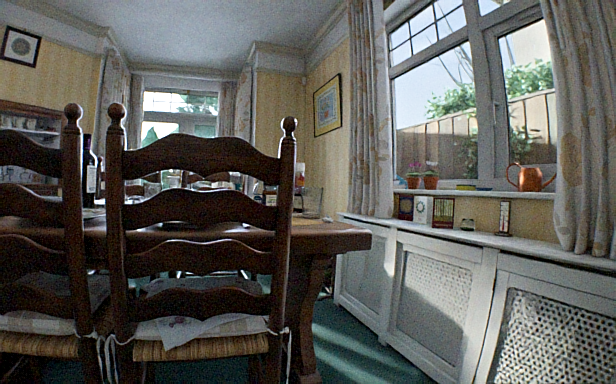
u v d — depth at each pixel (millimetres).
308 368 884
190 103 3604
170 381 945
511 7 841
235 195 532
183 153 496
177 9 2193
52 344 496
